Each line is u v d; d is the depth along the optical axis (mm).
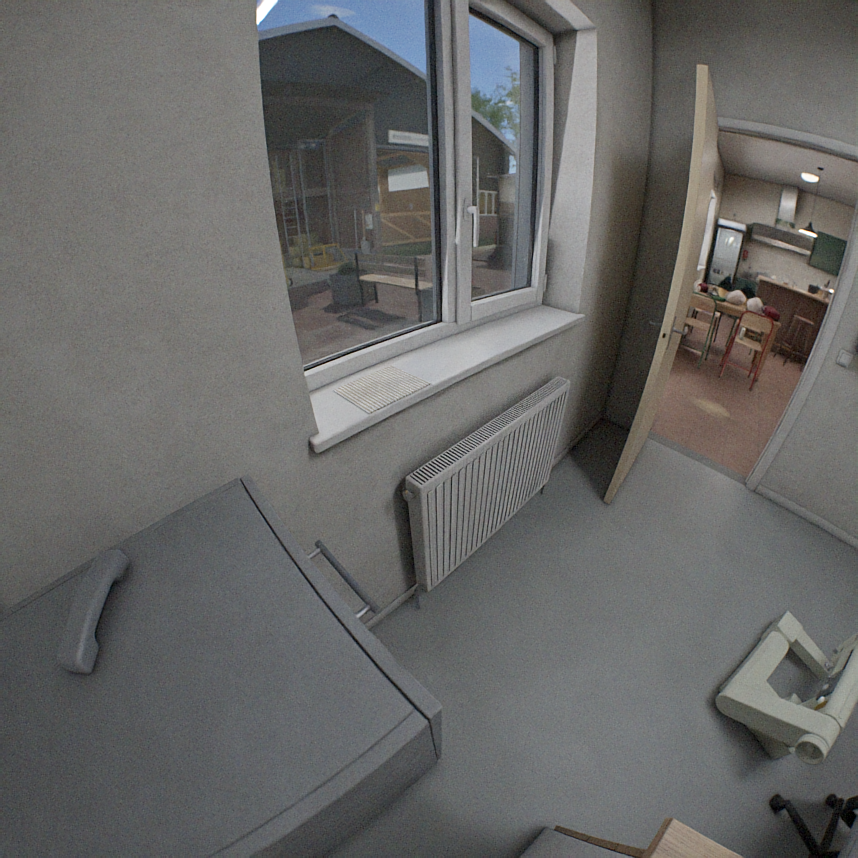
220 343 518
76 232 285
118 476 461
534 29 745
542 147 1090
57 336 321
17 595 344
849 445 1166
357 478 900
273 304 557
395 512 1088
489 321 1339
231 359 544
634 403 2257
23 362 292
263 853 160
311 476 786
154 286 402
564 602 1356
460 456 1045
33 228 238
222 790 186
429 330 1131
